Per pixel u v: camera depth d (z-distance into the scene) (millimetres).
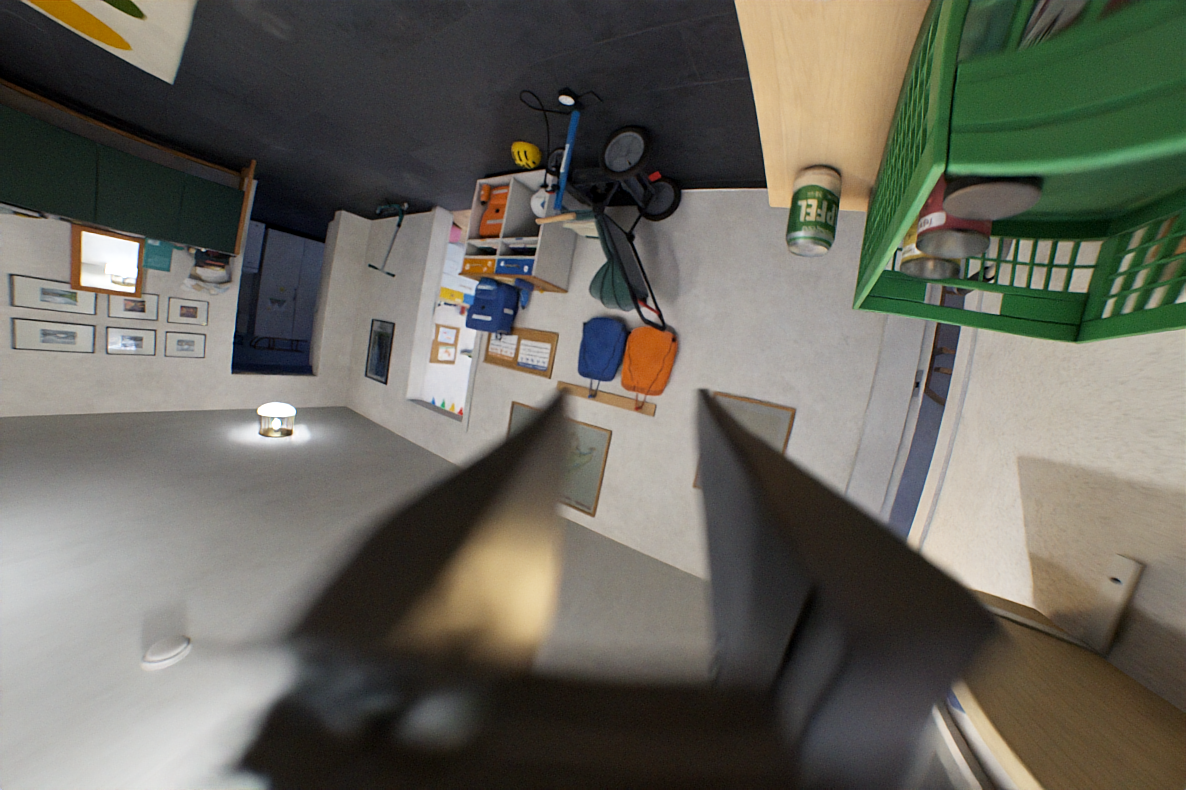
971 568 532
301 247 5581
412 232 3649
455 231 3946
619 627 1575
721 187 2048
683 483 2170
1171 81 120
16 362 2040
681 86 1353
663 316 2247
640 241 2328
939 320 429
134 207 2086
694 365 2145
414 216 3641
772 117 363
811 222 428
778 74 299
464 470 67
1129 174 279
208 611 1101
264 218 4778
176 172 2228
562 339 2638
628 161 1694
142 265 2230
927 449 1848
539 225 2721
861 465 1596
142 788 658
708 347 2103
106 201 1974
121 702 779
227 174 2791
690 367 2158
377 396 3937
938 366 1822
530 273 2281
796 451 1851
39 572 1068
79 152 1858
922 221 329
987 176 219
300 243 5551
